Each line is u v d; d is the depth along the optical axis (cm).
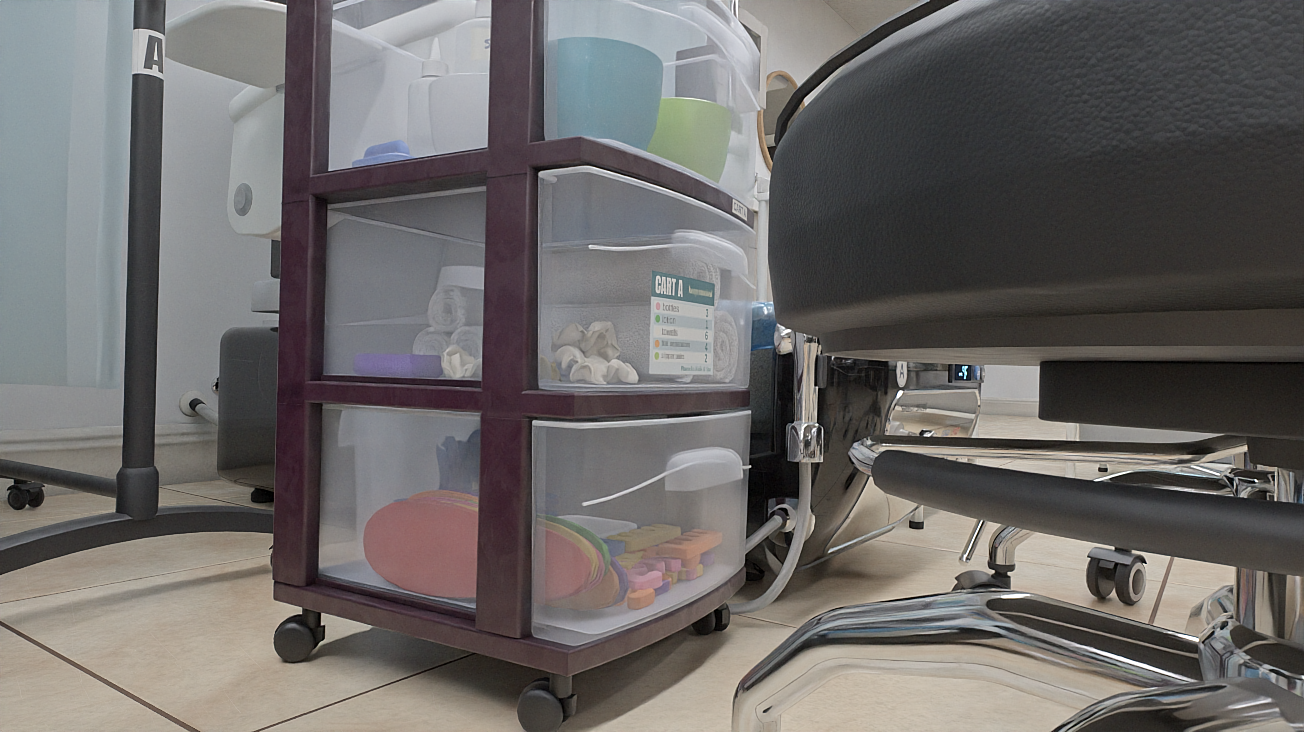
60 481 101.8
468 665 77.9
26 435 161.5
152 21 93.2
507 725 65.1
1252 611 28.5
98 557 115.8
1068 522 19.5
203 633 85.1
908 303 20.8
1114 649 31.7
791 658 42.3
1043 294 17.6
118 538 91.1
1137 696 24.4
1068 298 17.5
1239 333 16.2
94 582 103.0
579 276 82.0
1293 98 14.0
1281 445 27.9
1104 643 32.0
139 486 92.6
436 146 76.1
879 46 22.8
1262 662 27.3
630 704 69.8
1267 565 16.7
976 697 73.1
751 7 399.7
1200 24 15.0
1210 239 15.0
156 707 67.1
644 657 81.2
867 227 21.6
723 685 74.5
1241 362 24.4
